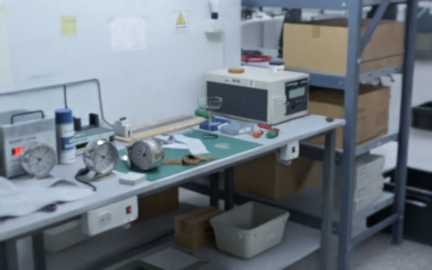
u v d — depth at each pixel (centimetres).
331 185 317.7
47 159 227.5
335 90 344.9
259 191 374.7
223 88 313.5
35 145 221.5
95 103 280.9
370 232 352.4
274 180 365.3
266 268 301.7
